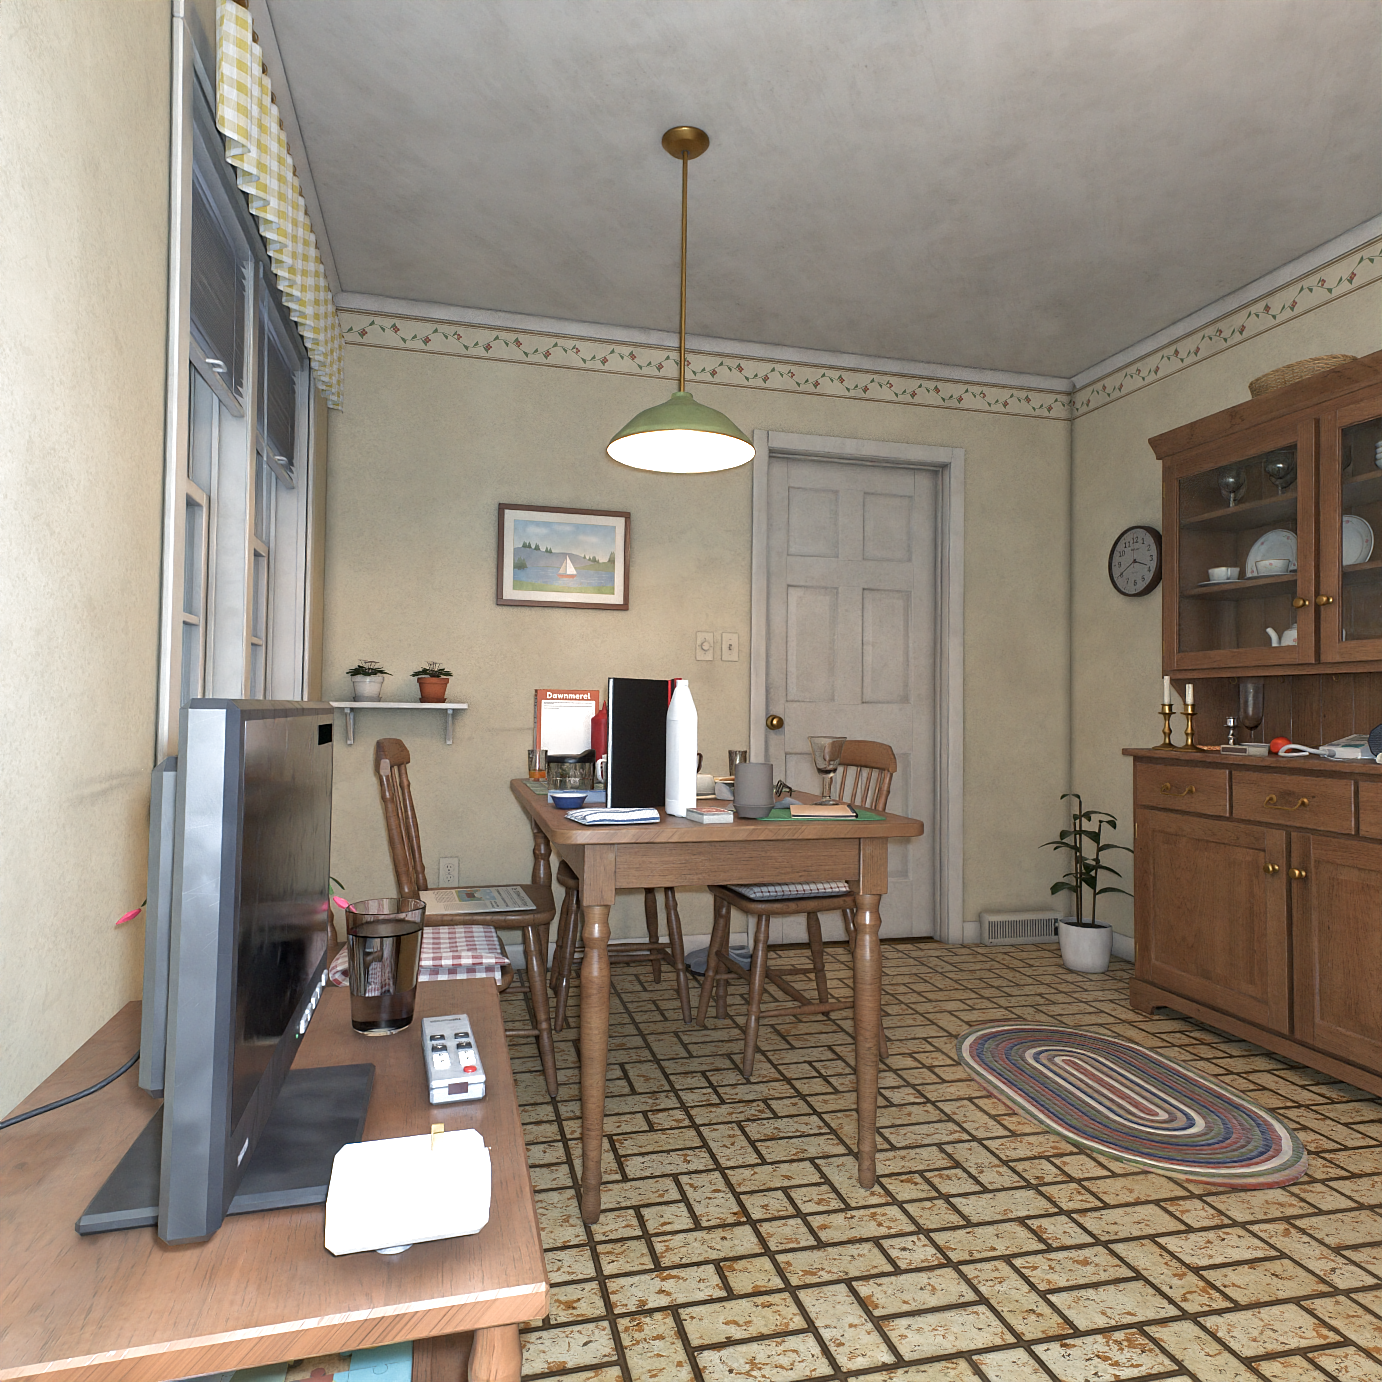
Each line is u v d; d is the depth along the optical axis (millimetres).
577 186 2603
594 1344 1421
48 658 1037
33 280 989
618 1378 1351
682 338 2369
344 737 3280
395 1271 546
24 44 969
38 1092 793
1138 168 2498
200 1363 489
